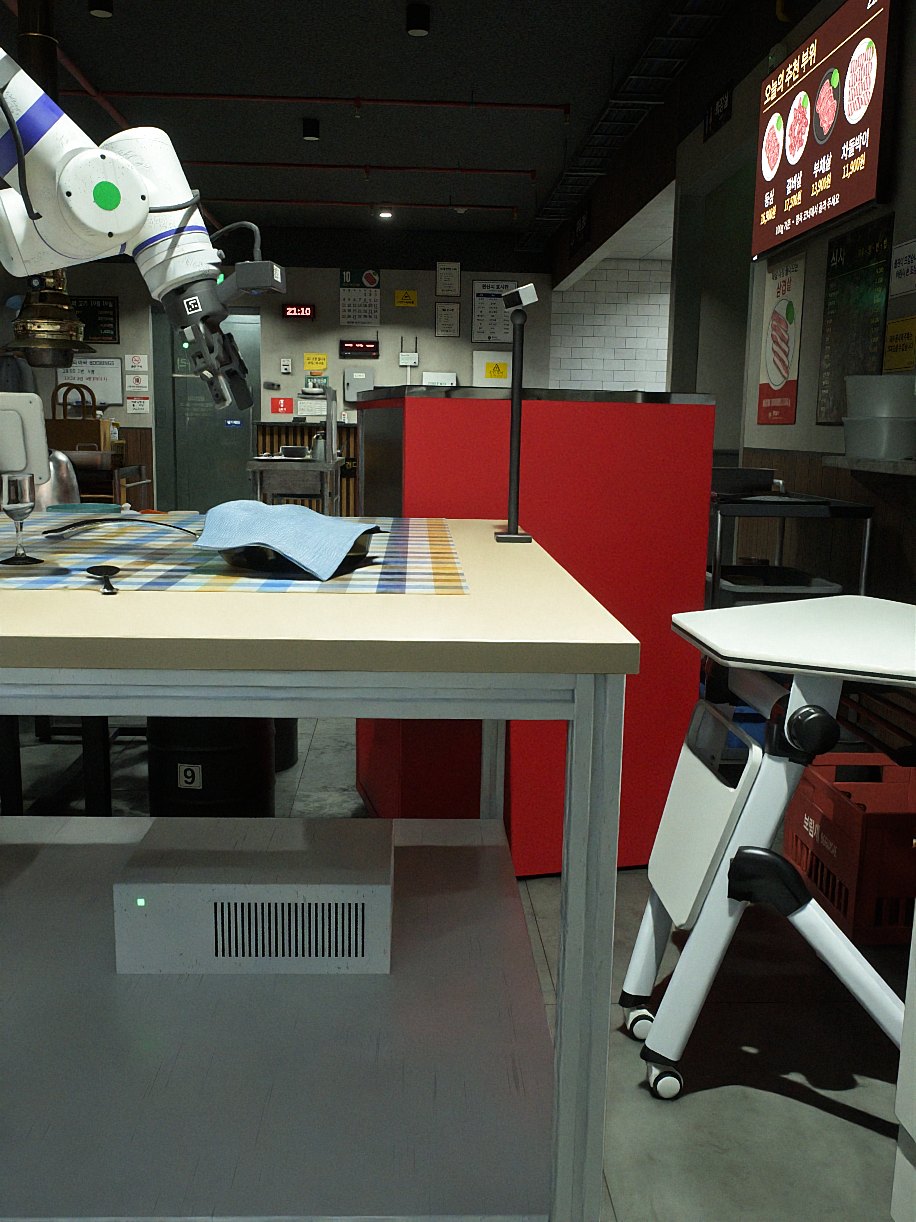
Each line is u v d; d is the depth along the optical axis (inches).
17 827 87.38
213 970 64.67
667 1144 64.29
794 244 142.91
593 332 394.74
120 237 46.77
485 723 89.96
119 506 110.19
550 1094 53.62
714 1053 73.83
